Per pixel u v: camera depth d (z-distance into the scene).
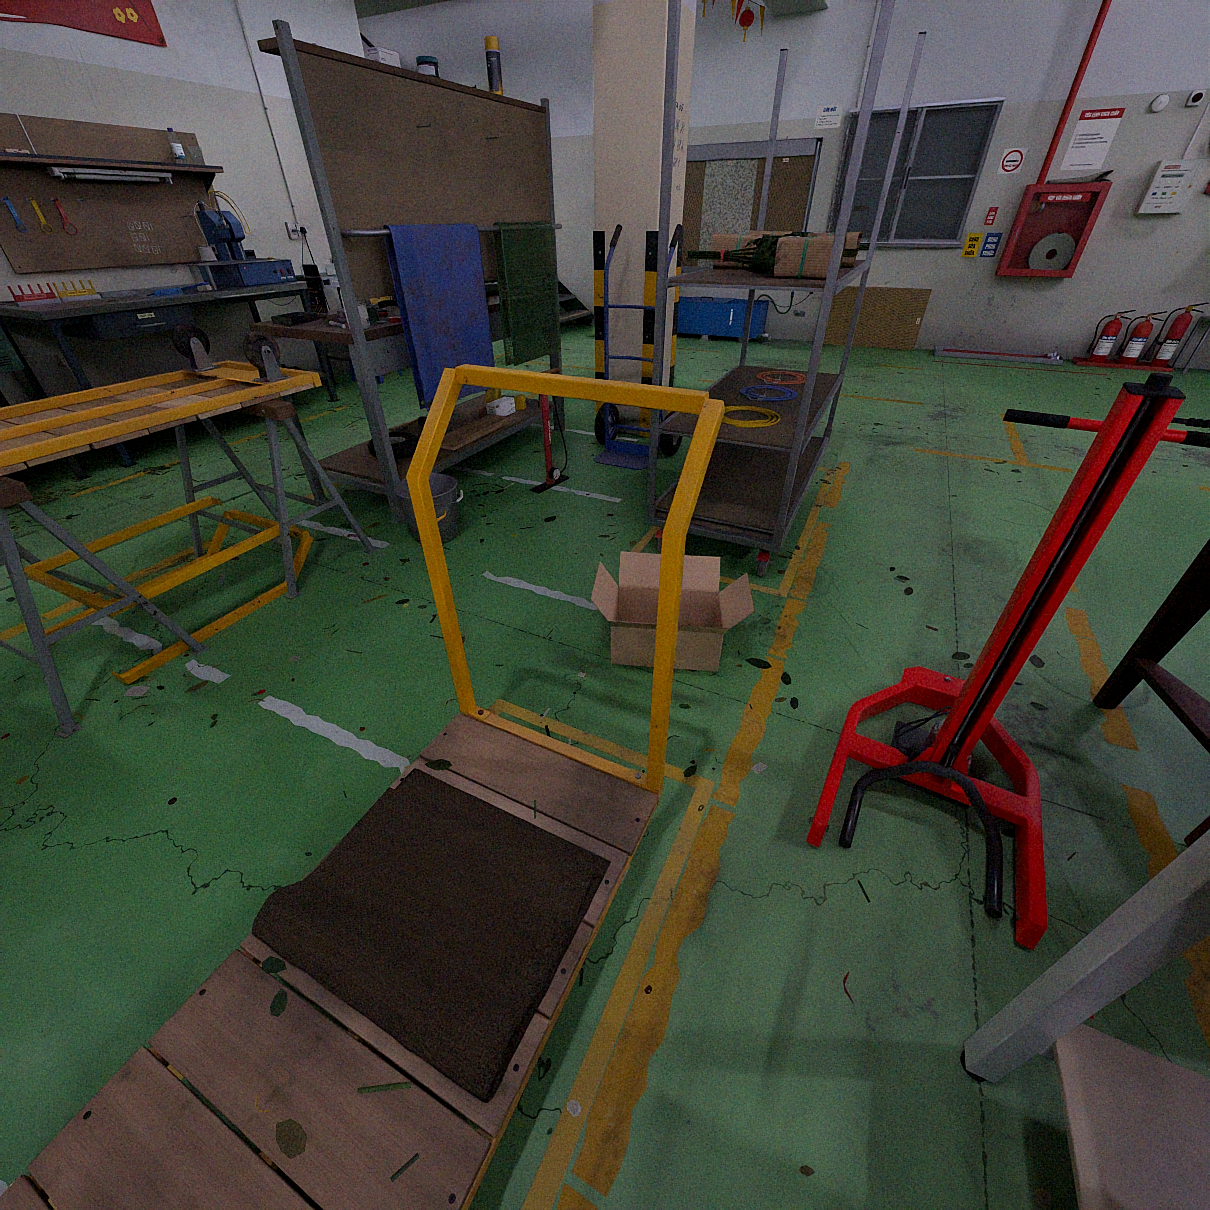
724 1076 0.941
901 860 1.252
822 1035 0.987
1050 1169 0.846
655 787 1.162
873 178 5.373
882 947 1.104
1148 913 0.619
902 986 1.048
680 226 2.750
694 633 1.694
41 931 1.144
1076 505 0.900
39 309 2.852
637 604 1.942
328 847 1.291
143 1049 0.814
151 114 3.554
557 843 1.071
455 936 0.928
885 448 3.448
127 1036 0.995
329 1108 0.757
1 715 1.648
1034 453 3.353
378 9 5.533
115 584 1.609
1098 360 5.208
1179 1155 0.693
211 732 1.585
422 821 1.108
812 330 6.330
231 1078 0.785
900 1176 0.842
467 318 2.525
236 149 4.026
